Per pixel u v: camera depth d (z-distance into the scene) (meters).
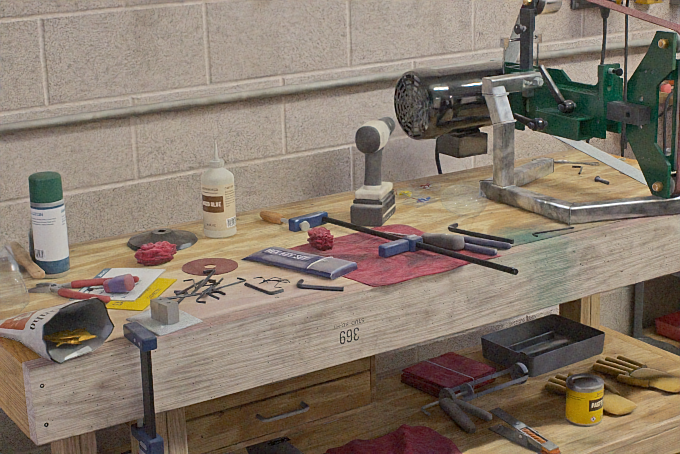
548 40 3.552
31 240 2.545
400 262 2.498
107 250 2.639
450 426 2.925
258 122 3.092
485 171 3.222
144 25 2.870
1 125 2.710
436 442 2.843
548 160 3.152
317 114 3.180
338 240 2.657
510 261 2.539
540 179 3.124
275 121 3.118
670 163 2.745
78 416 2.081
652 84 2.723
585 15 3.607
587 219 2.728
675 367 3.223
